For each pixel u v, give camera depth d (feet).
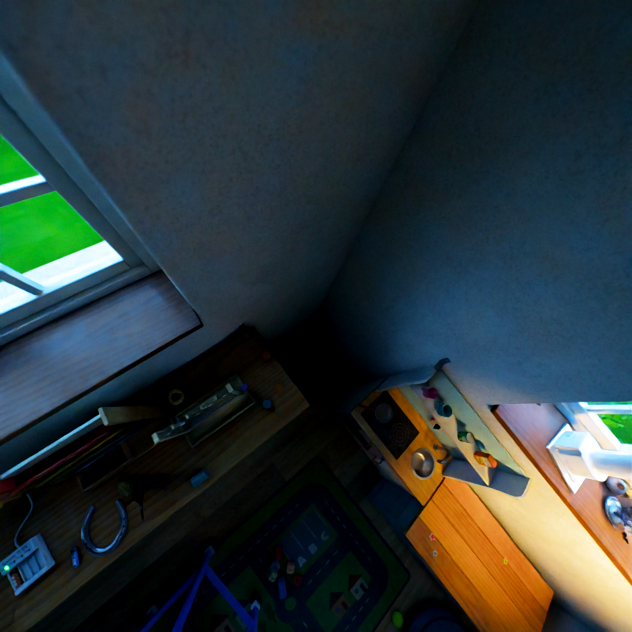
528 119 1.088
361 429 3.603
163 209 0.936
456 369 2.622
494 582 2.943
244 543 3.655
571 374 1.574
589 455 2.037
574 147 1.008
